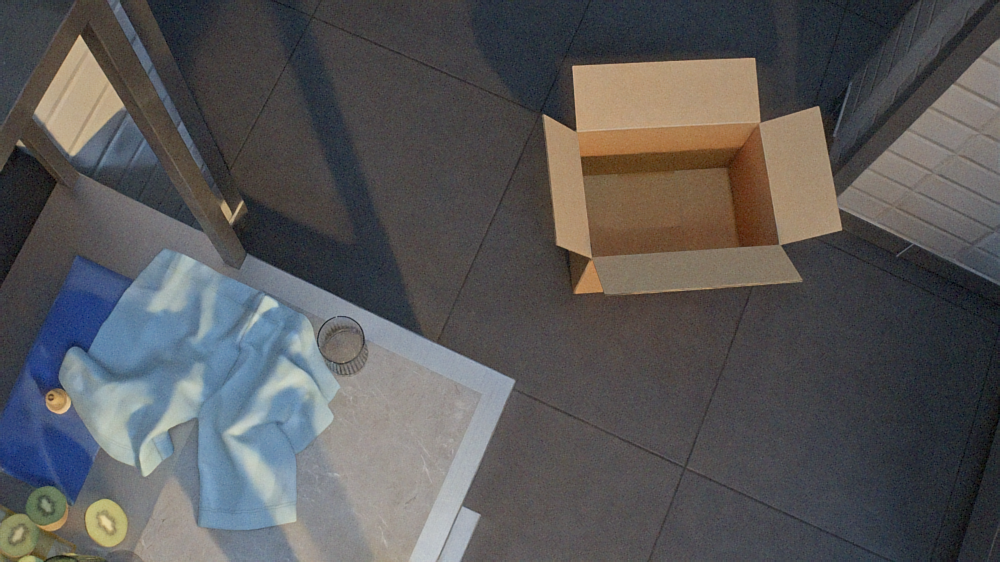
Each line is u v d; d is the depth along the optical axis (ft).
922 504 7.123
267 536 4.244
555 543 7.091
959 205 6.595
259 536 4.244
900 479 7.176
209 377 4.373
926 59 5.771
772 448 7.253
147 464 4.277
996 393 7.336
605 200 7.740
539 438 7.290
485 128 7.929
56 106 4.423
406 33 8.154
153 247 4.597
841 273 7.601
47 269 4.572
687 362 7.429
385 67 8.074
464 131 7.923
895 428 7.278
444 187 7.801
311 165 7.856
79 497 4.297
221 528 4.229
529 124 7.936
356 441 4.350
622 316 7.525
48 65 2.374
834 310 7.524
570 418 7.327
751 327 7.495
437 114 7.963
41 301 4.532
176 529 4.252
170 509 4.274
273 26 8.181
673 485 7.191
